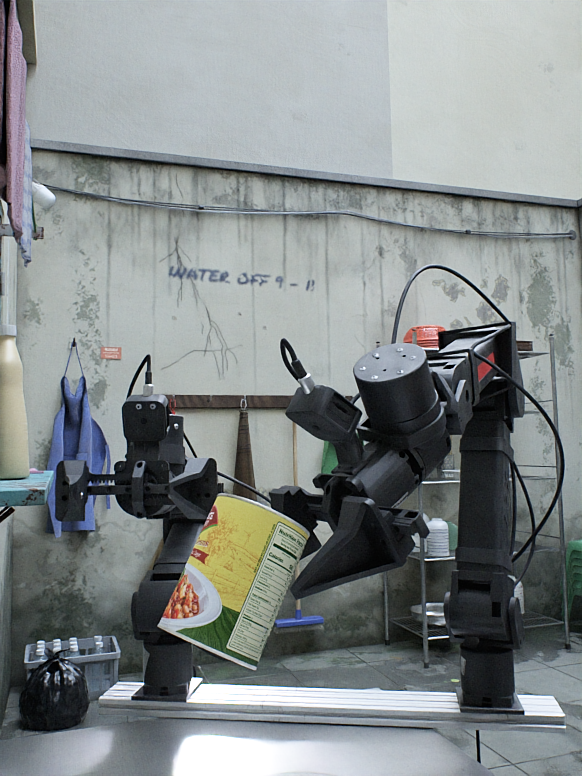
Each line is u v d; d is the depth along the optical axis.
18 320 3.372
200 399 3.595
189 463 0.698
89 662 3.020
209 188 3.736
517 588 3.848
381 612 3.826
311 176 3.904
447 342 0.877
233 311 3.716
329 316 3.889
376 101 4.407
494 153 4.656
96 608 3.364
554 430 0.744
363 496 0.550
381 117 4.408
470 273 4.205
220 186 3.757
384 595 3.803
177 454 0.802
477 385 0.723
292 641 3.654
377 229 4.033
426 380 0.565
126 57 3.925
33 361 3.377
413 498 3.950
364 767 0.695
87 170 3.541
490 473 0.828
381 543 0.514
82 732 0.796
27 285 3.400
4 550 2.803
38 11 3.794
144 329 3.559
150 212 3.624
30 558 3.293
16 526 3.286
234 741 0.763
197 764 0.709
